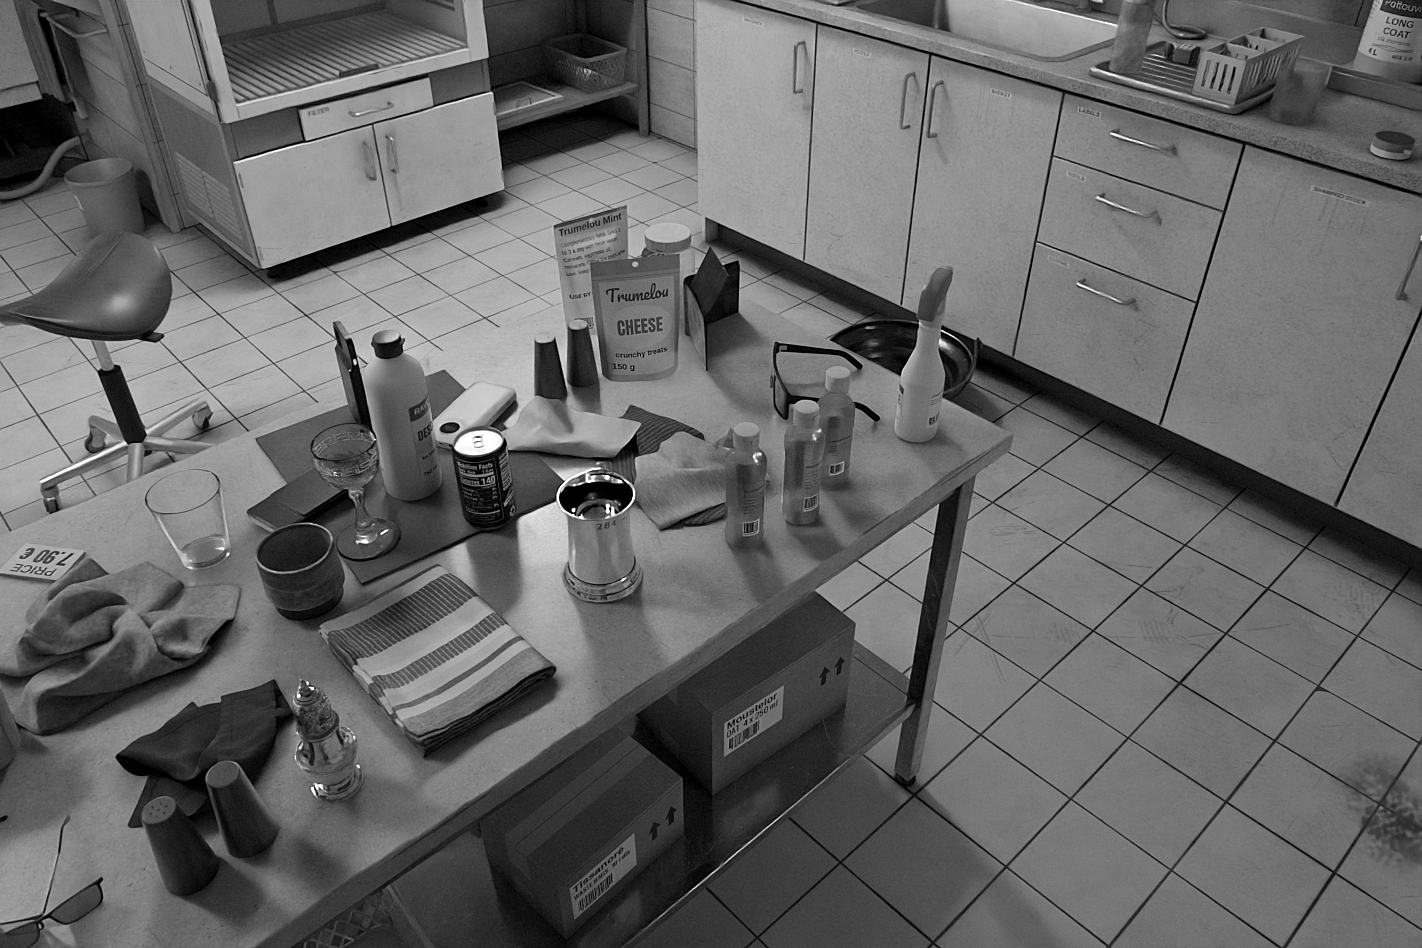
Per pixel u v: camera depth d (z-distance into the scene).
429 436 1.357
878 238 3.174
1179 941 1.749
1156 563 2.484
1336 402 2.360
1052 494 2.687
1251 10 2.678
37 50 3.807
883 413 1.560
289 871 0.973
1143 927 1.769
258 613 1.236
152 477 1.440
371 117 3.524
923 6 3.180
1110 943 1.748
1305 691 2.174
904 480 1.435
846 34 2.943
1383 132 2.126
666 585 1.275
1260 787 1.989
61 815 1.017
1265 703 2.150
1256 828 1.918
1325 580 2.436
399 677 1.146
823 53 3.031
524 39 4.554
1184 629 2.315
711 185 3.632
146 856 0.983
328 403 1.582
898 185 3.033
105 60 3.666
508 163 4.419
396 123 3.595
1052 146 2.622
